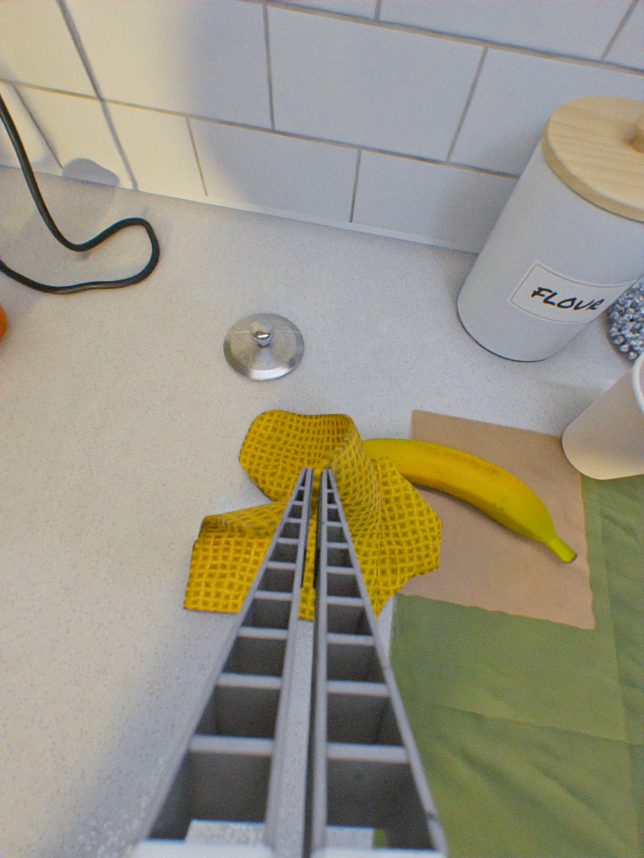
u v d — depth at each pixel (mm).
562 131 214
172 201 373
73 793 194
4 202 355
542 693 227
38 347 296
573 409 311
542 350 308
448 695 223
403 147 303
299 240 365
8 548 237
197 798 65
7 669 213
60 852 185
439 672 227
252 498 262
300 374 305
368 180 331
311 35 250
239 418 285
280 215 375
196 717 62
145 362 298
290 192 354
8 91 314
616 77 244
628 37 227
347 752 61
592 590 253
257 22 249
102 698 211
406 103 275
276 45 258
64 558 238
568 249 227
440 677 226
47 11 262
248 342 303
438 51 247
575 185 203
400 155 308
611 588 254
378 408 298
